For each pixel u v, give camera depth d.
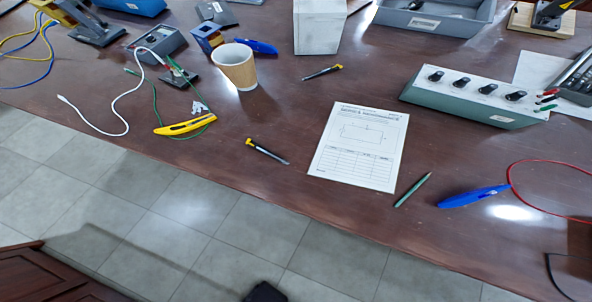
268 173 0.388
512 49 0.502
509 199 0.351
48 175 1.339
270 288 0.992
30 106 0.482
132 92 0.489
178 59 0.532
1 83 0.519
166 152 0.415
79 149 1.415
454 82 0.379
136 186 1.283
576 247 0.317
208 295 1.022
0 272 0.871
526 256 0.314
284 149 0.408
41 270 0.956
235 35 0.565
